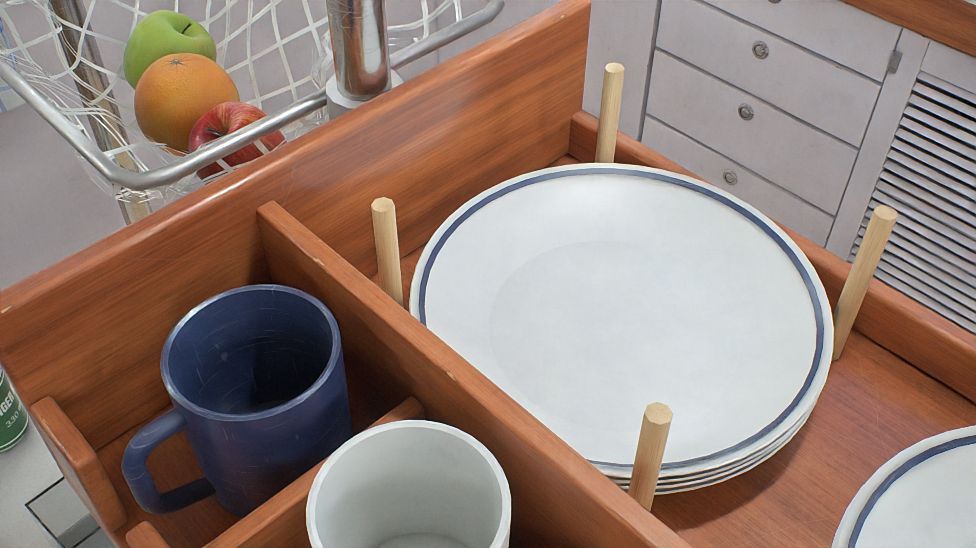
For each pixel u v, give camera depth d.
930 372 0.538
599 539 0.388
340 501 0.413
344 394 0.458
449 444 0.411
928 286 2.175
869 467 0.499
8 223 2.201
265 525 0.412
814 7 1.879
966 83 1.727
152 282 0.471
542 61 0.603
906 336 0.538
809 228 2.172
